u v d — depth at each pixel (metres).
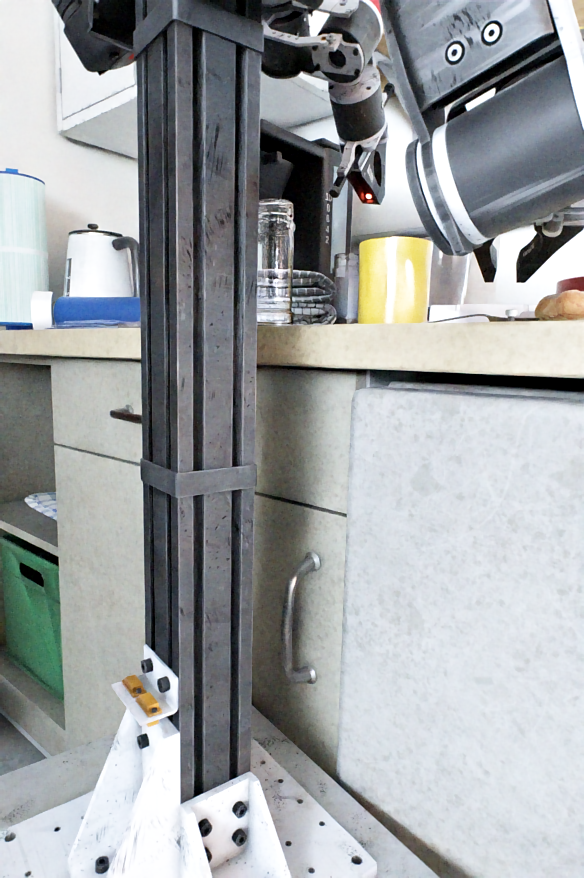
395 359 0.473
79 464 0.905
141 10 0.374
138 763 0.456
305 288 0.714
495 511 0.430
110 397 0.828
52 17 1.315
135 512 0.816
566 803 0.418
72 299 1.083
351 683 0.538
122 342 0.725
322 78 0.620
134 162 1.513
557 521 0.402
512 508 0.422
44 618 1.172
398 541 0.488
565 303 0.499
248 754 0.449
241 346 0.402
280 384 0.612
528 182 0.243
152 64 0.367
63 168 1.375
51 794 0.526
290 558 0.628
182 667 0.403
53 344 0.840
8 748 1.274
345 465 0.566
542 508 0.408
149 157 0.380
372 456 0.497
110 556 0.872
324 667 0.611
